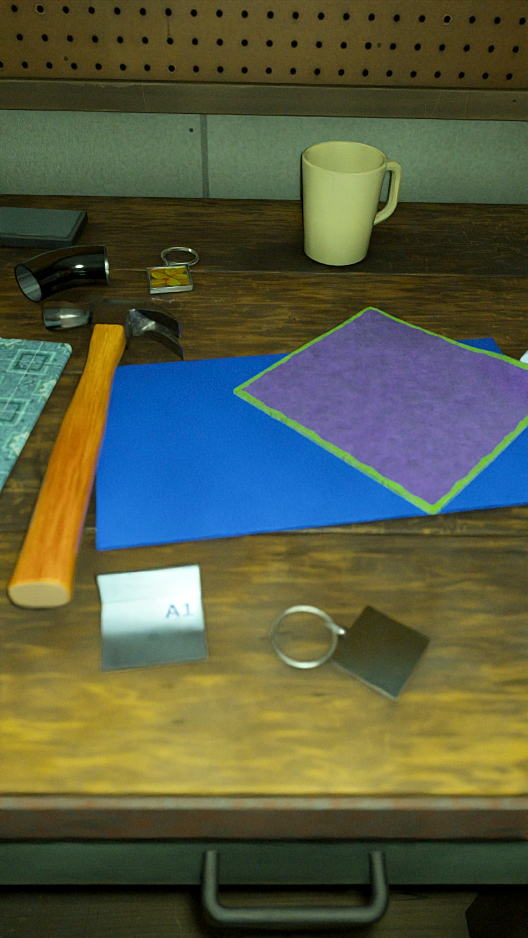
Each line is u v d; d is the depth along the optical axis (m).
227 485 0.515
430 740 0.389
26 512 0.500
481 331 0.672
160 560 0.472
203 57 0.750
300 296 0.708
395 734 0.391
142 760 0.377
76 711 0.396
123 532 0.482
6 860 0.486
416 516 0.505
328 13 0.723
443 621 0.443
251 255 0.766
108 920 0.947
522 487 0.521
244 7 0.719
